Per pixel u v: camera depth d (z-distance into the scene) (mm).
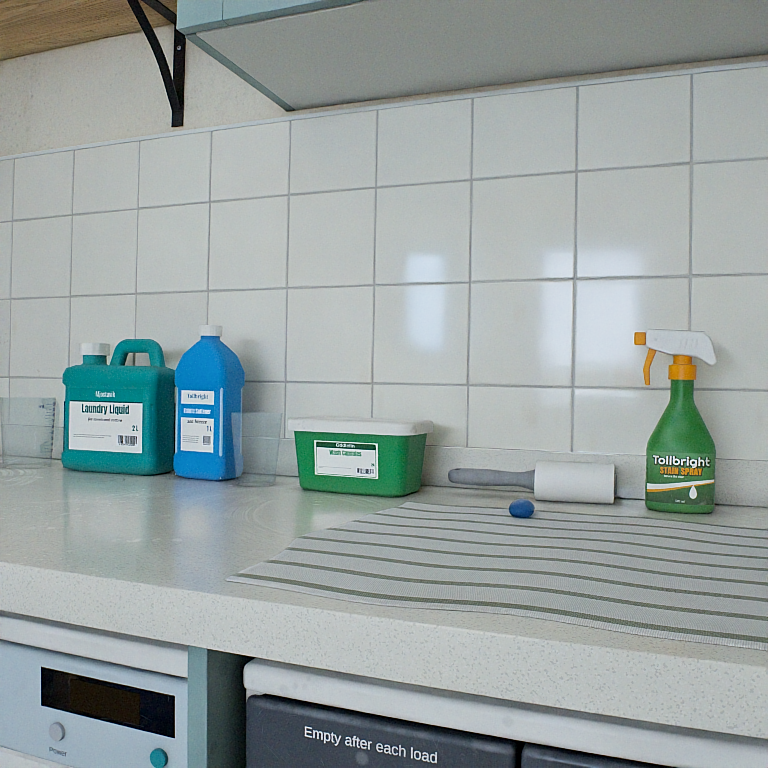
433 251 1102
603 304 1014
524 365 1053
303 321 1179
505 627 453
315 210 1171
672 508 881
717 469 948
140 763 598
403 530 748
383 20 889
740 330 952
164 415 1165
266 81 1079
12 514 791
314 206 1172
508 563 615
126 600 539
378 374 1133
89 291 1334
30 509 824
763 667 389
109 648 611
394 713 521
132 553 627
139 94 1310
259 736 557
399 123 1120
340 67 1027
